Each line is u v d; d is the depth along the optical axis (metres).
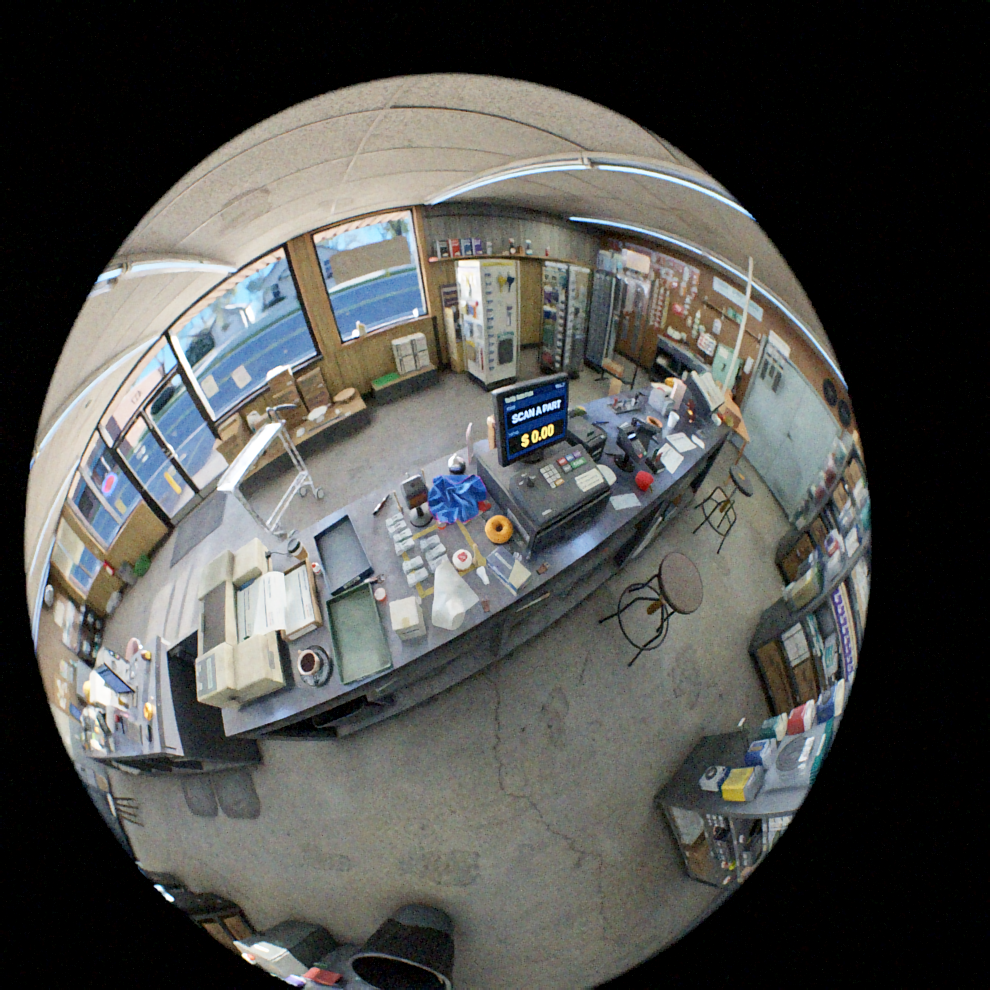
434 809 1.221
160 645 0.929
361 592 0.938
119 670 0.653
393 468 2.777
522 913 0.662
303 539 1.111
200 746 0.885
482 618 0.844
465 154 0.551
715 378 2.112
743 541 1.729
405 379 3.444
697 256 1.071
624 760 1.175
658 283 2.277
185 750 0.740
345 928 0.557
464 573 0.934
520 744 1.389
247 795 1.180
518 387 0.781
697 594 1.001
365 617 0.887
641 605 1.702
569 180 0.734
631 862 0.694
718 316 1.583
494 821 1.137
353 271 2.309
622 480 1.065
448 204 1.883
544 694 1.530
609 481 1.049
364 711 1.245
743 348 1.449
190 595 2.292
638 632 1.606
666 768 1.034
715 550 1.774
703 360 2.329
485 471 1.040
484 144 0.406
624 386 3.368
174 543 2.905
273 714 0.723
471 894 0.827
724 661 1.263
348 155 0.355
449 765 1.374
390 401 3.586
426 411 3.294
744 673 1.121
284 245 1.562
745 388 1.794
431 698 1.615
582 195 1.002
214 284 1.336
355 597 0.931
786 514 1.685
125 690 0.586
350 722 1.393
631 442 0.993
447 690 1.632
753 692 0.984
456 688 1.633
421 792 1.289
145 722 0.605
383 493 1.182
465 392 3.453
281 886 0.716
